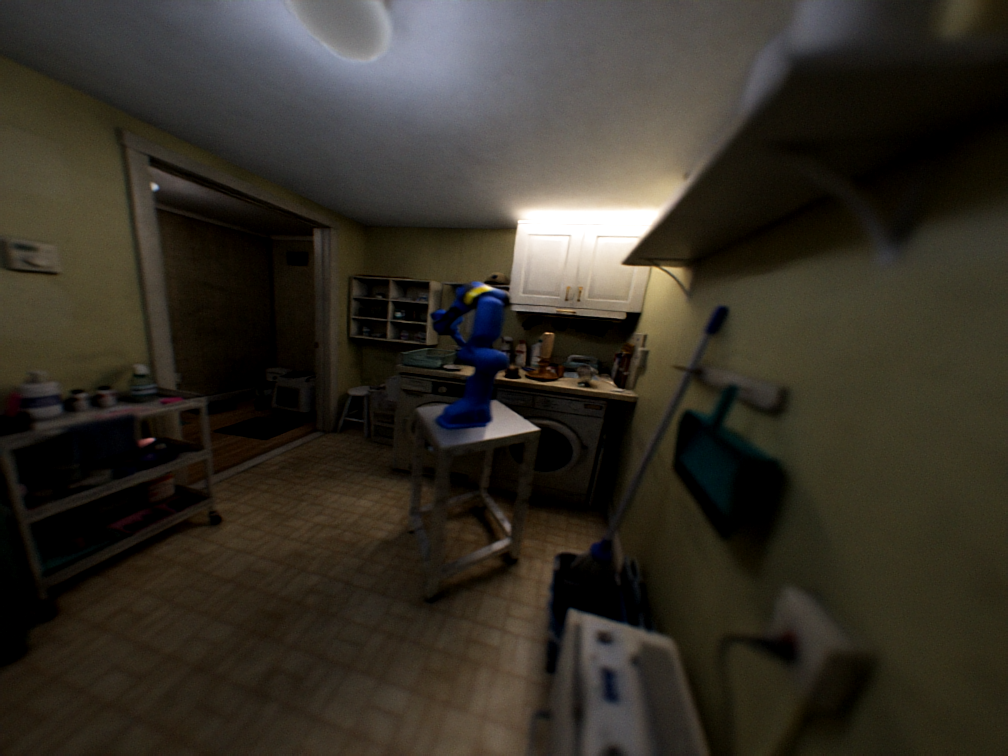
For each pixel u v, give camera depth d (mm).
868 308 360
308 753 622
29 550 785
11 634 714
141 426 1171
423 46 652
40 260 867
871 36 261
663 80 690
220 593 939
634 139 915
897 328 324
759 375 537
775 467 431
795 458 427
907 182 338
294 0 498
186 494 1245
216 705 683
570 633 585
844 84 254
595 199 1376
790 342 476
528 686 766
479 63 685
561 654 605
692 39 588
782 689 383
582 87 730
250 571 1022
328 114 915
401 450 1702
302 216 1665
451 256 2061
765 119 302
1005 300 246
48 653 753
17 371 884
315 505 1380
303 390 2252
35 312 896
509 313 2046
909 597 273
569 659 539
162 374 1194
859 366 358
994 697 216
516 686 764
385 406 1940
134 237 1066
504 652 839
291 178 1421
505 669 798
